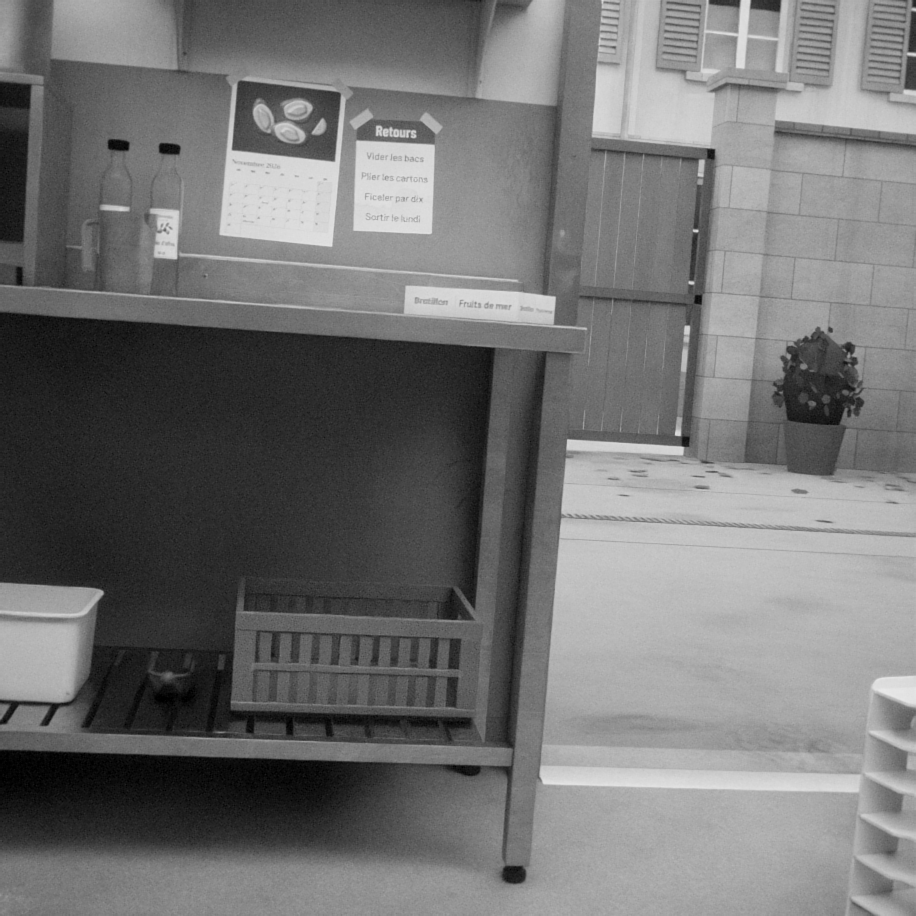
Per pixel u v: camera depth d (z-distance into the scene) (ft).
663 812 8.295
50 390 8.351
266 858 7.153
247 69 8.302
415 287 7.025
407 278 8.500
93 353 8.361
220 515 8.558
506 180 8.566
